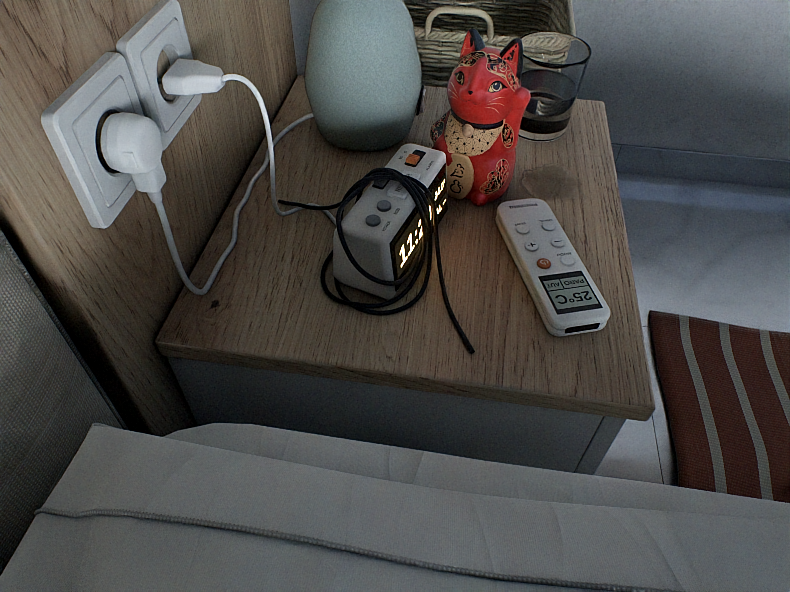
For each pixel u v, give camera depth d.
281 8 0.695
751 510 0.335
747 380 1.096
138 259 0.446
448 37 0.913
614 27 1.291
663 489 0.344
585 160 0.650
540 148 0.665
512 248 0.540
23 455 0.333
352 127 0.623
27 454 0.336
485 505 0.228
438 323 0.490
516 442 0.515
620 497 0.338
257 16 0.624
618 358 0.468
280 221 0.575
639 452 1.004
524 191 0.611
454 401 0.482
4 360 0.312
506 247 0.554
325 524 0.200
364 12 0.559
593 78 1.381
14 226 0.333
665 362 1.117
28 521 0.345
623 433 1.028
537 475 0.351
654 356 1.141
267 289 0.514
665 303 1.235
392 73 0.590
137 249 0.443
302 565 0.183
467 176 0.573
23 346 0.328
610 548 0.201
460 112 0.545
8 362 0.316
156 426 0.508
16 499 0.332
